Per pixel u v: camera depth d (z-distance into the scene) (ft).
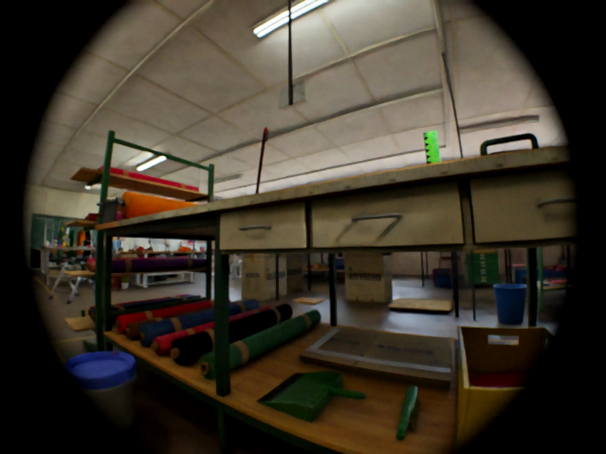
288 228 2.231
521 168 1.302
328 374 2.933
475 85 10.337
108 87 9.871
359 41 8.295
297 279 14.351
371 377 2.965
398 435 1.617
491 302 9.346
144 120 13.087
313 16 7.257
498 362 2.567
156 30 7.288
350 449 1.771
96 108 11.328
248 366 3.380
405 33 7.807
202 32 7.656
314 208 2.105
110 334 4.359
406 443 1.767
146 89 10.420
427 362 3.001
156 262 6.244
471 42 7.820
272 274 12.082
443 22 7.132
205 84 10.488
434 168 1.537
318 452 1.915
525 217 1.322
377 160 20.075
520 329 2.486
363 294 11.026
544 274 11.194
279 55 8.991
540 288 7.132
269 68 9.701
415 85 10.709
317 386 2.808
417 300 10.195
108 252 4.718
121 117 12.514
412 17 7.100
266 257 11.789
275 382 2.937
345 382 2.899
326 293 13.433
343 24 7.565
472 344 2.757
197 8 6.676
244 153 18.585
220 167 21.566
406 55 8.876
